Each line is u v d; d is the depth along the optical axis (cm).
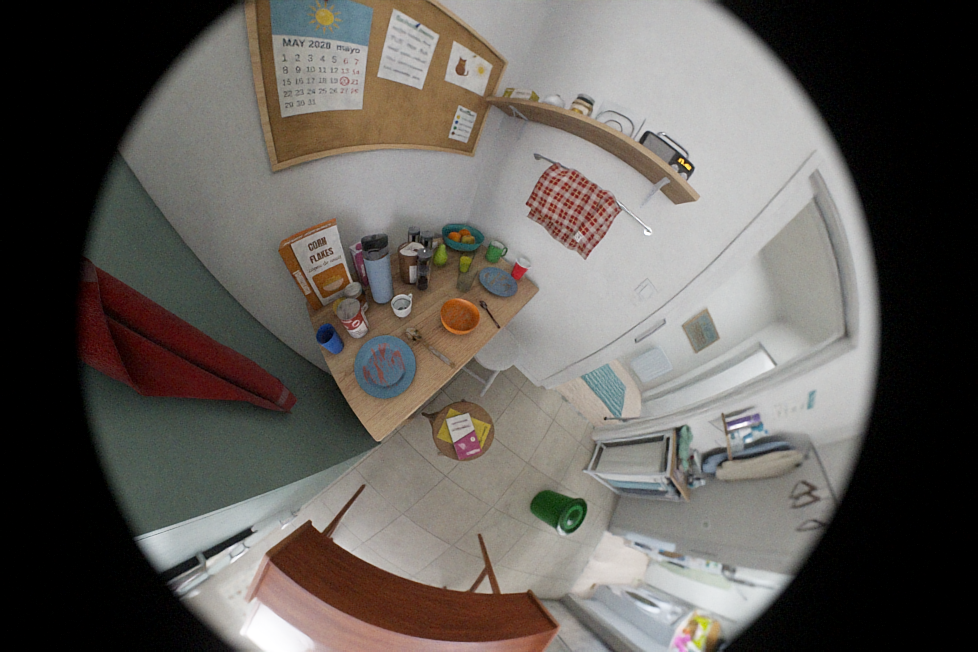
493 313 64.5
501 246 80.0
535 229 69.3
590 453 109.8
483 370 131.0
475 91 20.4
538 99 21.0
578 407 135.2
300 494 15.0
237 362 8.7
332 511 36.5
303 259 27.4
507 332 100.3
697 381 86.5
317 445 26.9
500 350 92.6
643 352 157.9
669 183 14.8
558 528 43.7
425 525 54.2
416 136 29.4
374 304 51.5
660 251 34.4
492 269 77.1
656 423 63.1
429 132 30.4
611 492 84.3
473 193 74.8
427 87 14.1
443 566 33.7
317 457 23.0
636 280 48.3
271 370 24.7
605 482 91.8
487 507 71.8
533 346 115.3
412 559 32.9
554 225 59.7
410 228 52.8
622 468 67.8
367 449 56.5
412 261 50.8
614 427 102.3
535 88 19.1
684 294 31.9
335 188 26.8
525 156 47.3
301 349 51.5
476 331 58.0
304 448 20.7
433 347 50.4
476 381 124.6
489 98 23.2
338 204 31.7
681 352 109.2
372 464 69.7
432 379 45.2
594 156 30.9
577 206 46.4
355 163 25.2
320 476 21.7
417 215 62.6
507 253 88.2
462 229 80.5
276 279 27.0
